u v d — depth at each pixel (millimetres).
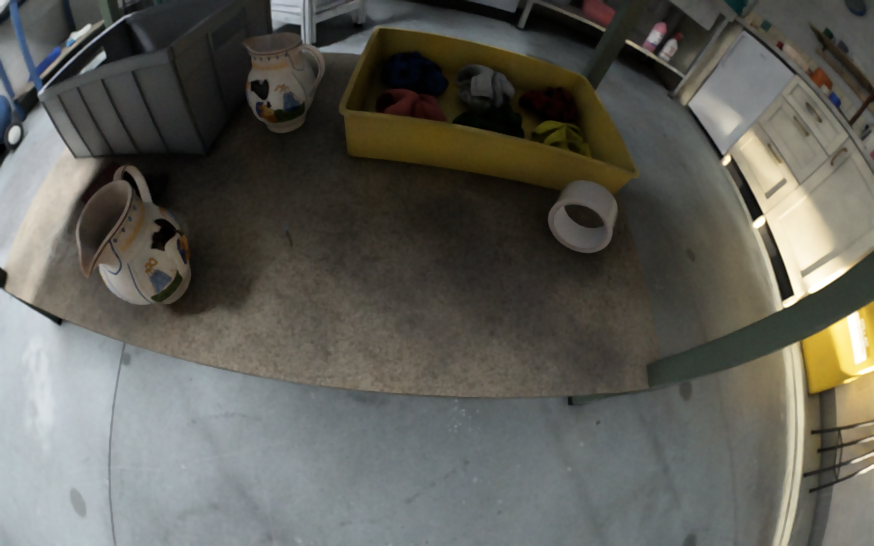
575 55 1432
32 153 501
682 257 837
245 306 318
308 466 433
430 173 454
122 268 198
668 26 1519
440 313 362
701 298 781
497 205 452
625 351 388
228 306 313
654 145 1136
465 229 421
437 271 385
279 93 358
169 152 375
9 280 197
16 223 390
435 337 349
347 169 429
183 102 294
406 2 1353
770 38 927
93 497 254
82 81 197
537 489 479
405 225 405
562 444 525
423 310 360
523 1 1656
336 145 447
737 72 1080
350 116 359
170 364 442
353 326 336
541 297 398
